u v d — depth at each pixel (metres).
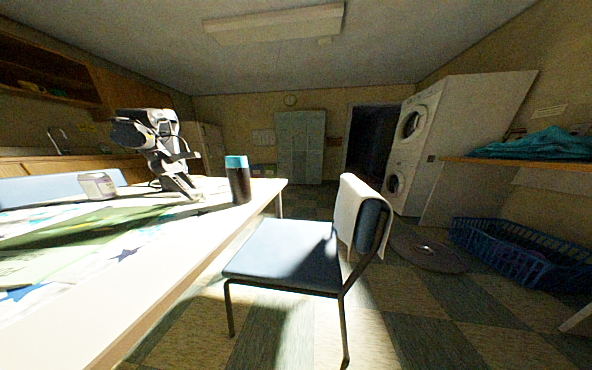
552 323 0.616
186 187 0.579
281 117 2.492
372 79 2.288
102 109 1.643
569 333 0.579
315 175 2.816
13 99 1.265
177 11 1.170
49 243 0.252
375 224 0.306
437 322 0.619
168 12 1.178
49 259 0.215
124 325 0.138
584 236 0.853
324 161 3.123
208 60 1.804
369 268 0.904
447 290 0.761
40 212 0.389
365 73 2.110
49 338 0.128
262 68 1.980
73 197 0.518
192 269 0.205
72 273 0.196
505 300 0.710
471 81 1.100
